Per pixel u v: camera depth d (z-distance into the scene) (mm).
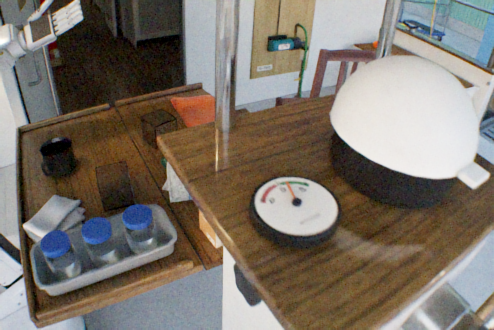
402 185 341
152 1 3601
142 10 3602
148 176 903
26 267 621
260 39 2503
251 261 299
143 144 1016
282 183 361
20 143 983
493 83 2411
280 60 2712
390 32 517
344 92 373
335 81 3200
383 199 362
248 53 2545
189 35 2225
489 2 5405
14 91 988
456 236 327
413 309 381
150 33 3811
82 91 2903
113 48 3814
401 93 315
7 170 1998
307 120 496
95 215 781
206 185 374
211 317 1358
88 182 870
